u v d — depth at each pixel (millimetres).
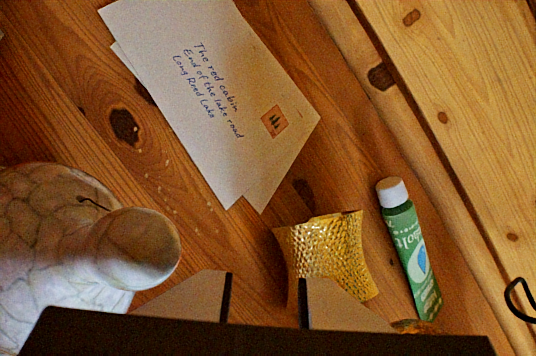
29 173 197
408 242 447
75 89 289
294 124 400
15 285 176
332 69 444
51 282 177
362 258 353
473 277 582
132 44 316
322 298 141
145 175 311
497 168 471
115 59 309
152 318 97
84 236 157
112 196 217
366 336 97
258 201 365
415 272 458
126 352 88
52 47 282
